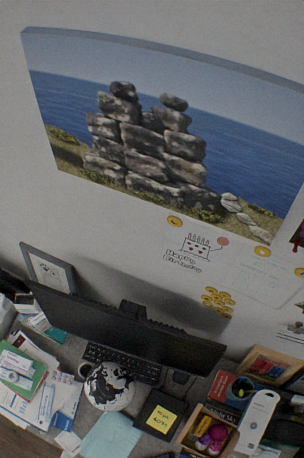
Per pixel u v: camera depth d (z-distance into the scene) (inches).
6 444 67.26
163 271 35.99
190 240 28.71
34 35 16.02
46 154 26.78
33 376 46.64
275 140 16.23
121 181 24.43
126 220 30.33
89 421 46.43
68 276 48.12
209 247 28.42
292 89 13.62
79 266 45.80
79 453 43.55
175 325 50.21
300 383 45.41
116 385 41.79
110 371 42.86
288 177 17.82
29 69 18.41
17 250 52.84
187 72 15.05
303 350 39.39
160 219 27.96
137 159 21.74
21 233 45.14
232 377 48.20
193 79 15.25
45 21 15.85
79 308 37.06
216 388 47.45
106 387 41.45
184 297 39.63
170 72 15.40
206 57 14.48
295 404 44.28
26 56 17.56
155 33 14.64
